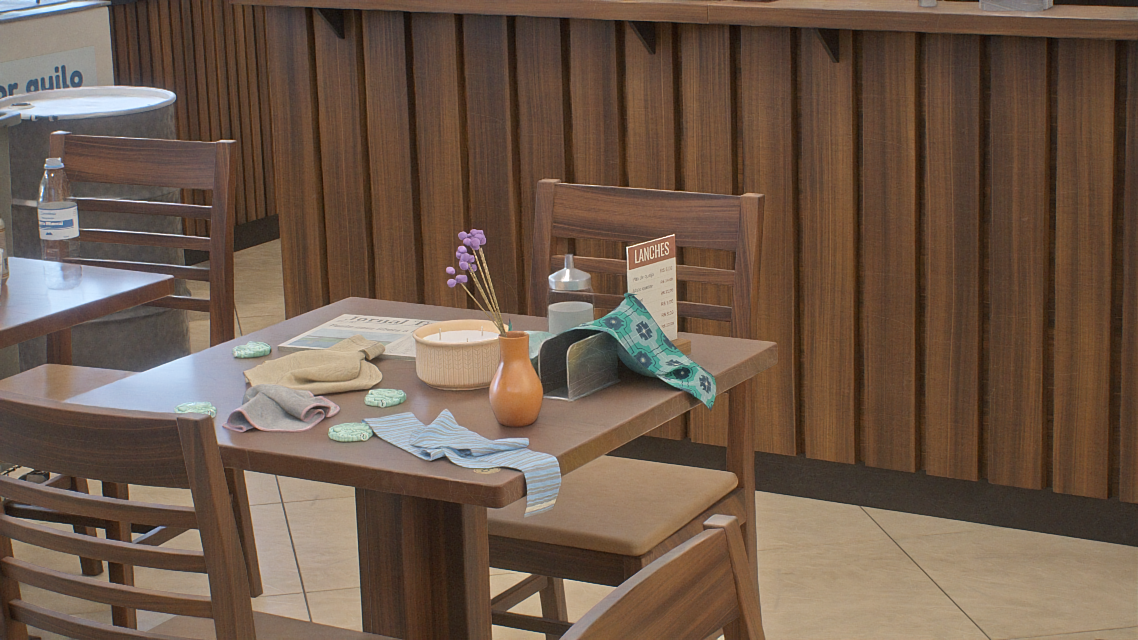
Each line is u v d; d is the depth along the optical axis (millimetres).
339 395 3549
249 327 7170
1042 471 5140
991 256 5090
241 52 8034
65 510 3062
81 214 6329
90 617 4894
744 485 4129
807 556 5102
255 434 3370
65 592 3120
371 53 5789
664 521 3883
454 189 5749
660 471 4134
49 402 3010
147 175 4872
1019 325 5091
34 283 4323
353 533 5340
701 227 4144
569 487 4065
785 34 5224
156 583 5074
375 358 3745
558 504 3981
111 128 6304
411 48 5758
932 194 5129
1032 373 5099
